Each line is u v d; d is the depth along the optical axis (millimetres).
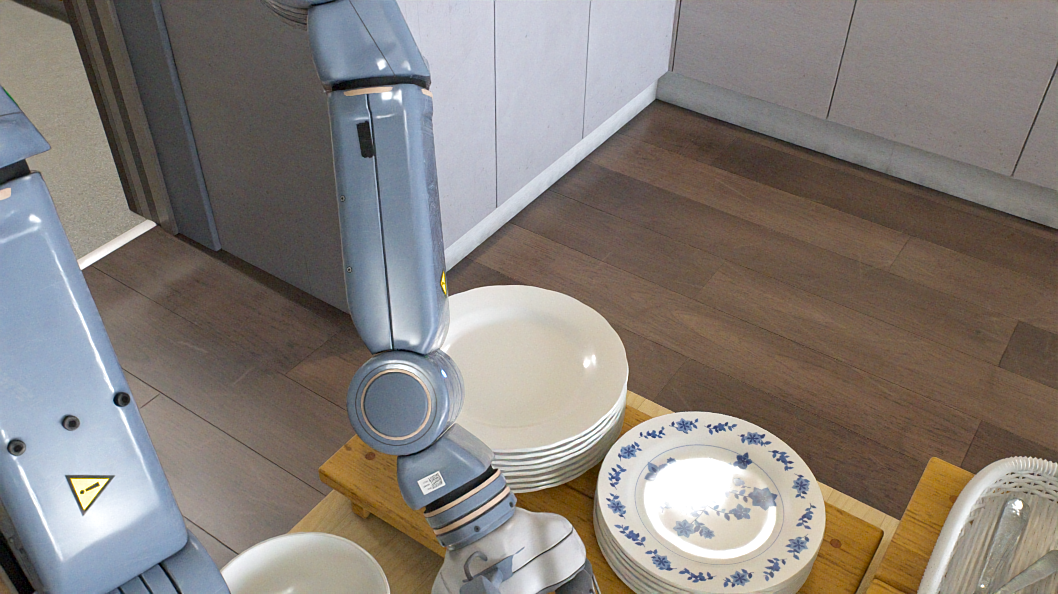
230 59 2039
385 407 620
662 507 811
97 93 2387
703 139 2952
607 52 2595
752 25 2740
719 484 830
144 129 2340
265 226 2322
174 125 2280
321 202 2132
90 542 399
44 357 381
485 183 2322
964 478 835
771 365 2206
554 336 940
